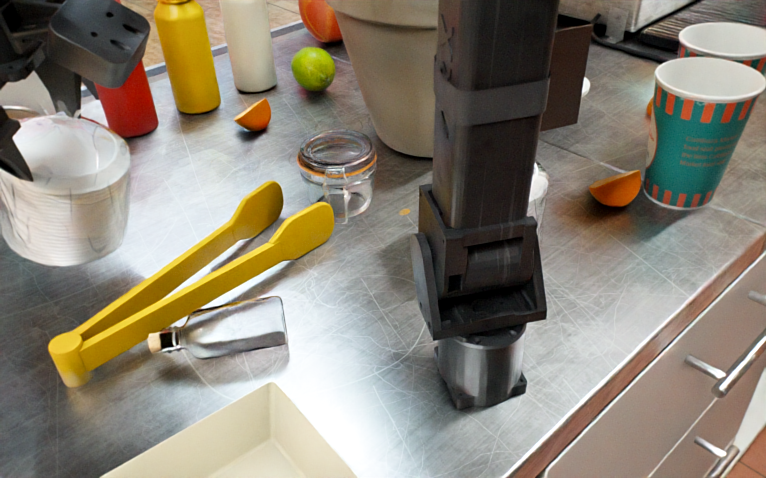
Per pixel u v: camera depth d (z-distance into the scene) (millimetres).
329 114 874
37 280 620
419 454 457
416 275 469
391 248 641
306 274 614
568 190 712
